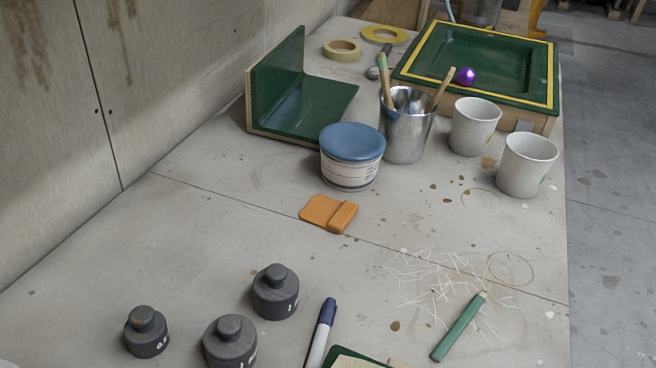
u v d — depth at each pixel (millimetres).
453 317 668
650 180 2489
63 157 682
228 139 971
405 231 798
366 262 736
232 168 896
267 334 622
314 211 812
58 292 647
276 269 622
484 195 893
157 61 819
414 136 903
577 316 1749
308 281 697
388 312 666
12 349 577
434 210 847
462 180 925
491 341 642
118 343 595
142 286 666
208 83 994
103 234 738
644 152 2708
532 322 672
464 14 1563
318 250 748
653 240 2117
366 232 789
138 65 777
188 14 864
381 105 904
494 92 1078
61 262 688
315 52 1349
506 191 897
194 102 964
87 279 668
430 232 801
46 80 620
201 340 608
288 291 625
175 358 586
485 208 863
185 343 603
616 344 1666
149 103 830
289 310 635
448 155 990
